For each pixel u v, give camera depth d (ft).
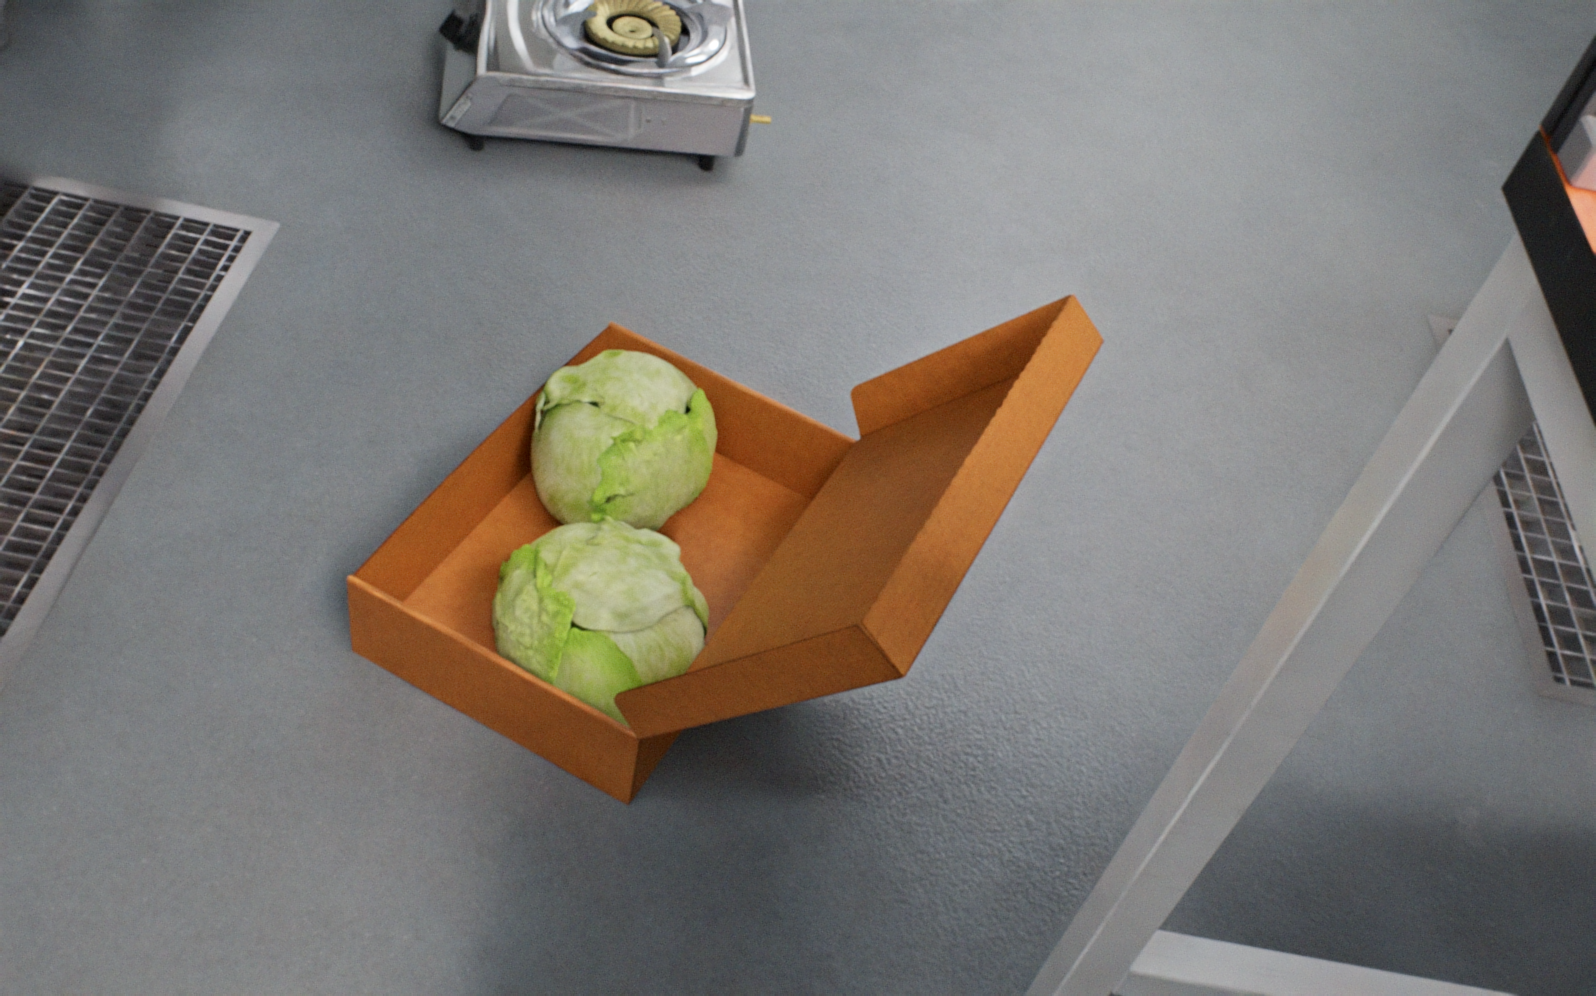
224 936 3.542
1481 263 6.509
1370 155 6.979
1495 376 1.887
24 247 5.032
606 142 5.830
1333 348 5.899
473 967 3.596
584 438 4.281
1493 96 7.600
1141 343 5.708
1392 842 4.317
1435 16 8.123
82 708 3.885
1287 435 5.485
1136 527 5.020
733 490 4.806
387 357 4.954
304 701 4.013
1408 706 4.685
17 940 3.453
